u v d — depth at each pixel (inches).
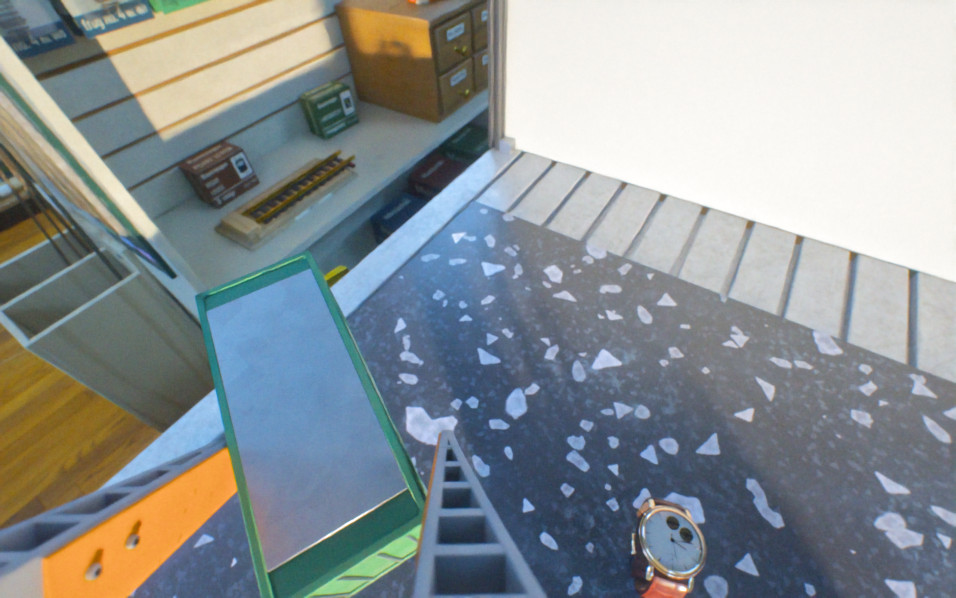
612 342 16.15
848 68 14.99
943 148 14.96
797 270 18.28
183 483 4.64
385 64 44.20
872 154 16.20
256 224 33.53
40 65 27.33
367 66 45.83
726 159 19.32
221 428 14.68
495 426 14.17
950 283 17.39
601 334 16.41
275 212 35.18
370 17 41.28
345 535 4.87
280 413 5.71
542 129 23.82
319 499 5.07
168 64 33.11
